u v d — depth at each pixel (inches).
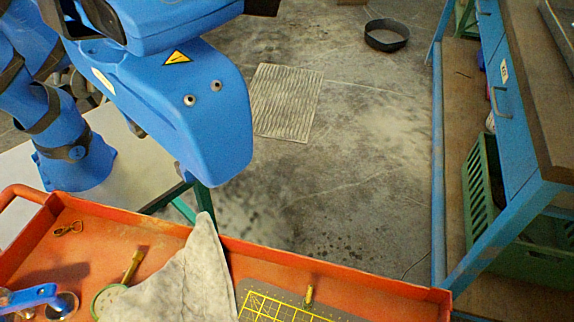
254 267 23.32
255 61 89.12
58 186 34.78
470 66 77.62
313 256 55.66
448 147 61.66
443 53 80.65
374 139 72.57
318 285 22.66
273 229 58.55
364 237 58.05
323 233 58.27
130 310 19.65
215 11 6.91
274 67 87.36
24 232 22.72
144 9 6.13
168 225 23.54
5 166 37.06
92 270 22.90
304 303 21.03
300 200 62.41
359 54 92.37
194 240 22.38
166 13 6.28
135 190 35.54
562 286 45.03
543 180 26.43
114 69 8.91
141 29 6.12
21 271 22.73
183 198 62.02
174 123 7.84
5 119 73.45
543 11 37.54
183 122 7.68
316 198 62.77
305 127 74.02
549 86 29.87
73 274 22.70
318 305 21.73
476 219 52.17
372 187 64.67
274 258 23.02
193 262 22.94
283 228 58.72
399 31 98.44
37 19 25.40
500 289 45.64
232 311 21.20
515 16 37.61
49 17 7.00
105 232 24.67
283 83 83.36
